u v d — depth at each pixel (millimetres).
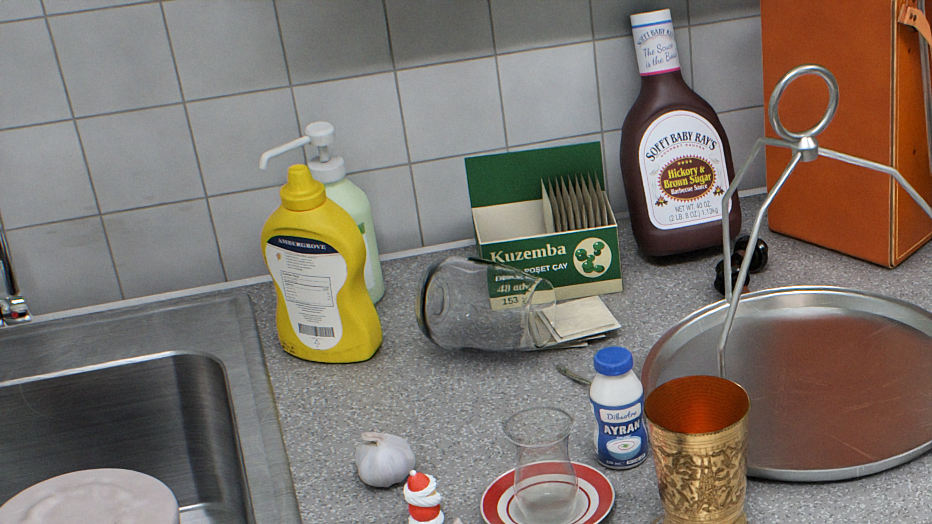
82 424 1812
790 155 1909
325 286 1738
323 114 1839
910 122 1842
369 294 1861
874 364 1771
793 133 1578
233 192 1853
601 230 1844
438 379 1766
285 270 1737
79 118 1761
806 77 1845
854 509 1598
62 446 1816
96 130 1773
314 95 1825
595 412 1616
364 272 1844
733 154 2020
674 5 1900
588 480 1615
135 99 1769
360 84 1835
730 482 1523
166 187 1827
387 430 1700
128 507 1607
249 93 1802
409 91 1856
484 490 1626
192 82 1778
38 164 1772
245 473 1648
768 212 1966
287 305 1761
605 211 1842
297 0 1768
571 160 1873
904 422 1694
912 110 1837
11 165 1764
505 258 1834
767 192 1953
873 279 1905
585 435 1690
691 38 1927
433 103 1871
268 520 1591
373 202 1910
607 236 1849
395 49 1827
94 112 1762
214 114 1802
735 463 1515
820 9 1792
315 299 1747
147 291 1881
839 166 1880
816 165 1896
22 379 1771
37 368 1784
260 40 1777
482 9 1834
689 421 1566
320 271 1728
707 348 1797
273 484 1631
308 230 1700
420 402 1735
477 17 1837
